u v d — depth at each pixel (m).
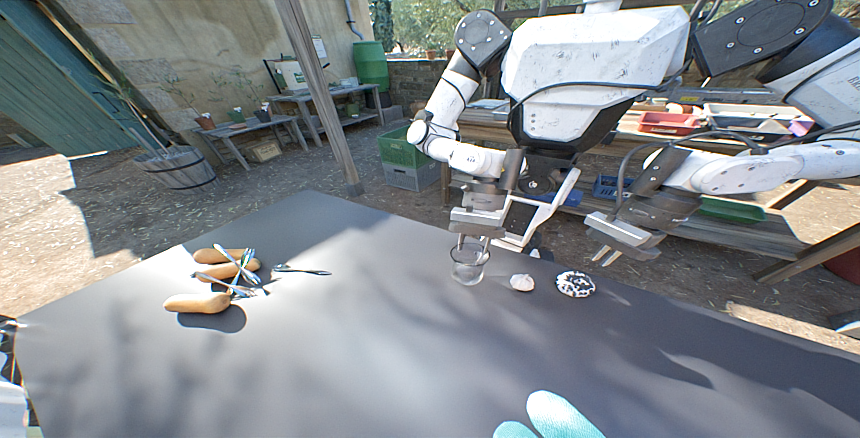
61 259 1.740
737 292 1.296
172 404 0.429
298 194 1.031
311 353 0.490
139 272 0.696
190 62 2.557
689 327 0.501
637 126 1.214
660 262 1.485
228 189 2.525
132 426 0.405
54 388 0.458
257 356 0.490
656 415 0.388
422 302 0.576
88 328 0.557
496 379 0.439
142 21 2.214
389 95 4.360
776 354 0.453
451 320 0.536
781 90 0.393
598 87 0.450
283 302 0.592
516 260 0.672
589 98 0.469
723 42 0.372
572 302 0.559
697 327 0.500
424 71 3.933
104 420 0.414
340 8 3.489
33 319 0.583
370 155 3.141
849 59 0.336
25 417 0.972
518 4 5.560
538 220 0.716
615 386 0.423
